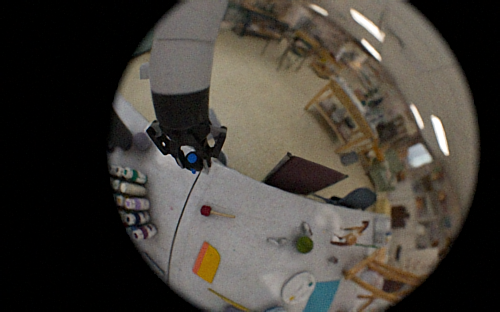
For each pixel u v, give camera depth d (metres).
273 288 0.225
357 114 1.465
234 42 1.829
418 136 4.034
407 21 0.452
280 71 2.219
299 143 1.607
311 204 0.476
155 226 0.134
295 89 2.197
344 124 2.074
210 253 0.200
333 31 4.253
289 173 0.491
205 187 0.284
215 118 1.043
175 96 0.065
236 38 1.953
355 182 2.059
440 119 1.248
